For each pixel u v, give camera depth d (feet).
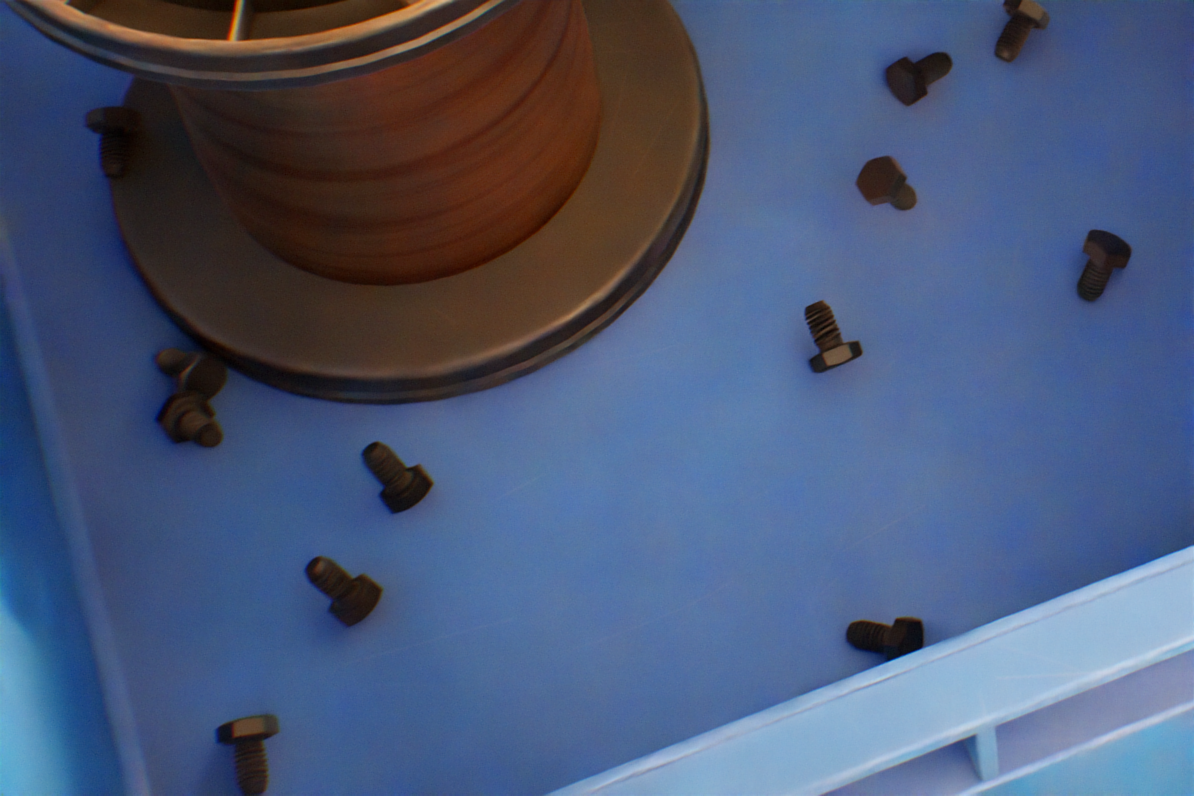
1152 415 2.061
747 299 2.112
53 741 1.733
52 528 1.975
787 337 2.095
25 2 1.746
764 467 2.039
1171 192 2.161
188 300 2.063
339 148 1.927
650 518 2.018
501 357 2.045
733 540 2.009
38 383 2.073
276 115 1.899
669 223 2.102
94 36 1.735
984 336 2.095
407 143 1.938
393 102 1.899
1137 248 2.135
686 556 2.003
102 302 2.110
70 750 1.774
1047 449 2.047
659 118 2.146
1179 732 1.585
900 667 1.395
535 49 1.969
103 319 2.103
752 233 2.142
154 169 2.121
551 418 2.060
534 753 1.928
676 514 2.020
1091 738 1.457
